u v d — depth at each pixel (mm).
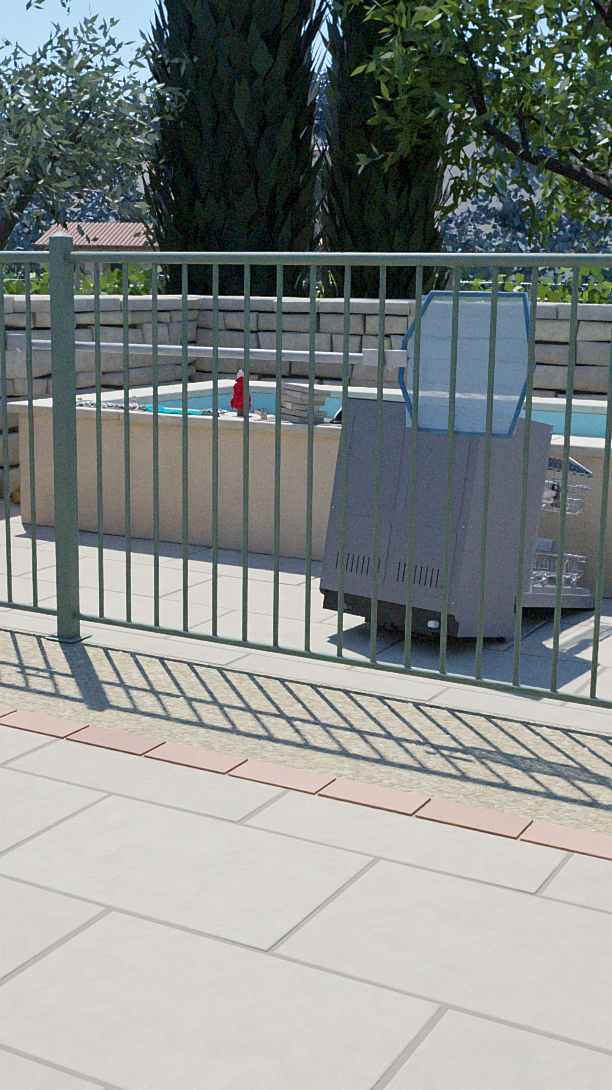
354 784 2778
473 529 3658
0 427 6280
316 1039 1848
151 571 4791
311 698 3367
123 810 2635
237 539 5162
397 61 9645
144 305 7153
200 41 10024
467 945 2116
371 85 11193
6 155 9033
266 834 2529
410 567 3312
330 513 3929
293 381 7441
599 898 2287
